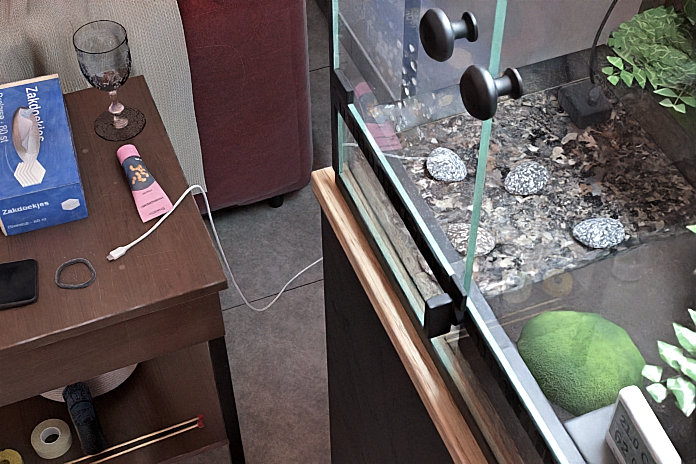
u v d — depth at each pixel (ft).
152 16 5.329
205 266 4.401
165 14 5.350
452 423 3.057
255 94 6.071
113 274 4.376
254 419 6.020
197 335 4.608
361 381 4.041
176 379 5.559
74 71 5.329
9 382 4.351
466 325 2.752
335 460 5.132
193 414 5.414
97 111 5.059
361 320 3.747
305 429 5.973
